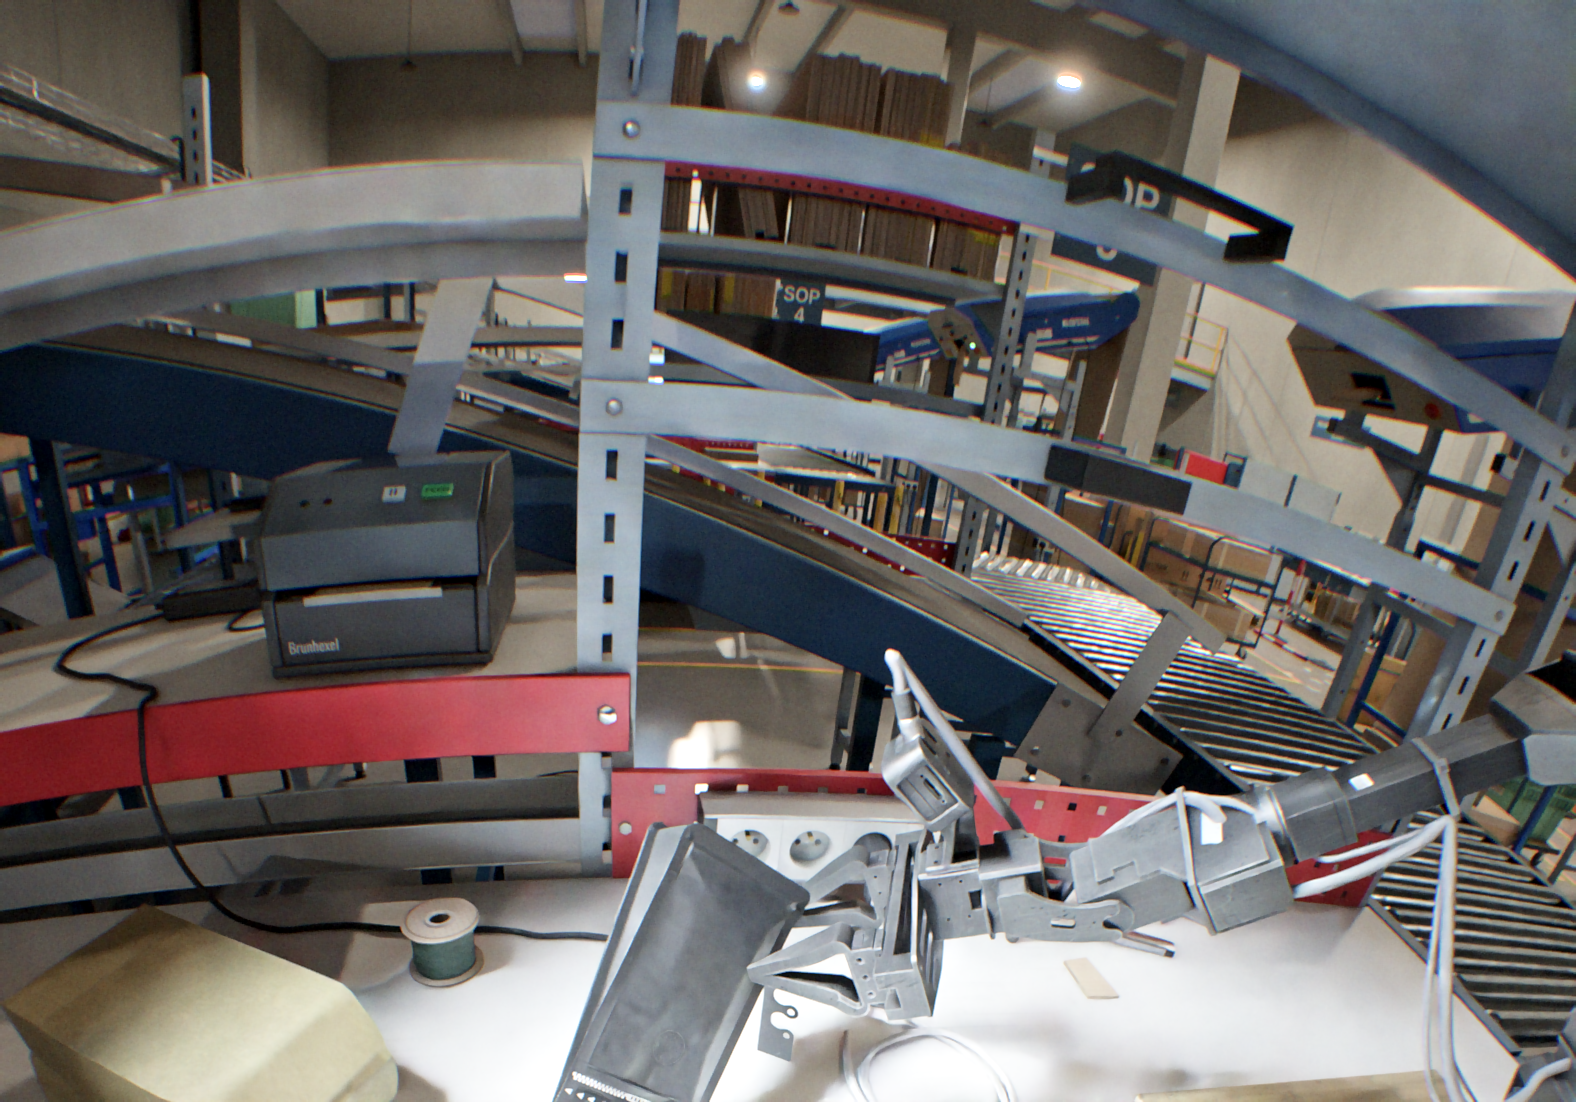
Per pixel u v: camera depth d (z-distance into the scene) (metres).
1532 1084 0.412
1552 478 0.582
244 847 0.704
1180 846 0.411
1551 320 1.150
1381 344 0.495
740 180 1.316
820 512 1.521
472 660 0.657
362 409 0.783
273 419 0.761
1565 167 0.296
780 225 1.520
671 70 0.337
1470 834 1.388
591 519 0.570
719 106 1.226
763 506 4.796
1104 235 0.441
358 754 0.653
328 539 0.556
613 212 0.407
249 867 0.719
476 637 0.645
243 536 1.348
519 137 13.931
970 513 1.960
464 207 0.308
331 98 11.936
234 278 0.459
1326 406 1.807
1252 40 0.312
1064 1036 0.708
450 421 0.880
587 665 0.656
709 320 1.603
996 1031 0.701
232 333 1.031
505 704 0.653
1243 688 1.817
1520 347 1.178
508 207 0.313
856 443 0.553
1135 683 1.225
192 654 0.693
